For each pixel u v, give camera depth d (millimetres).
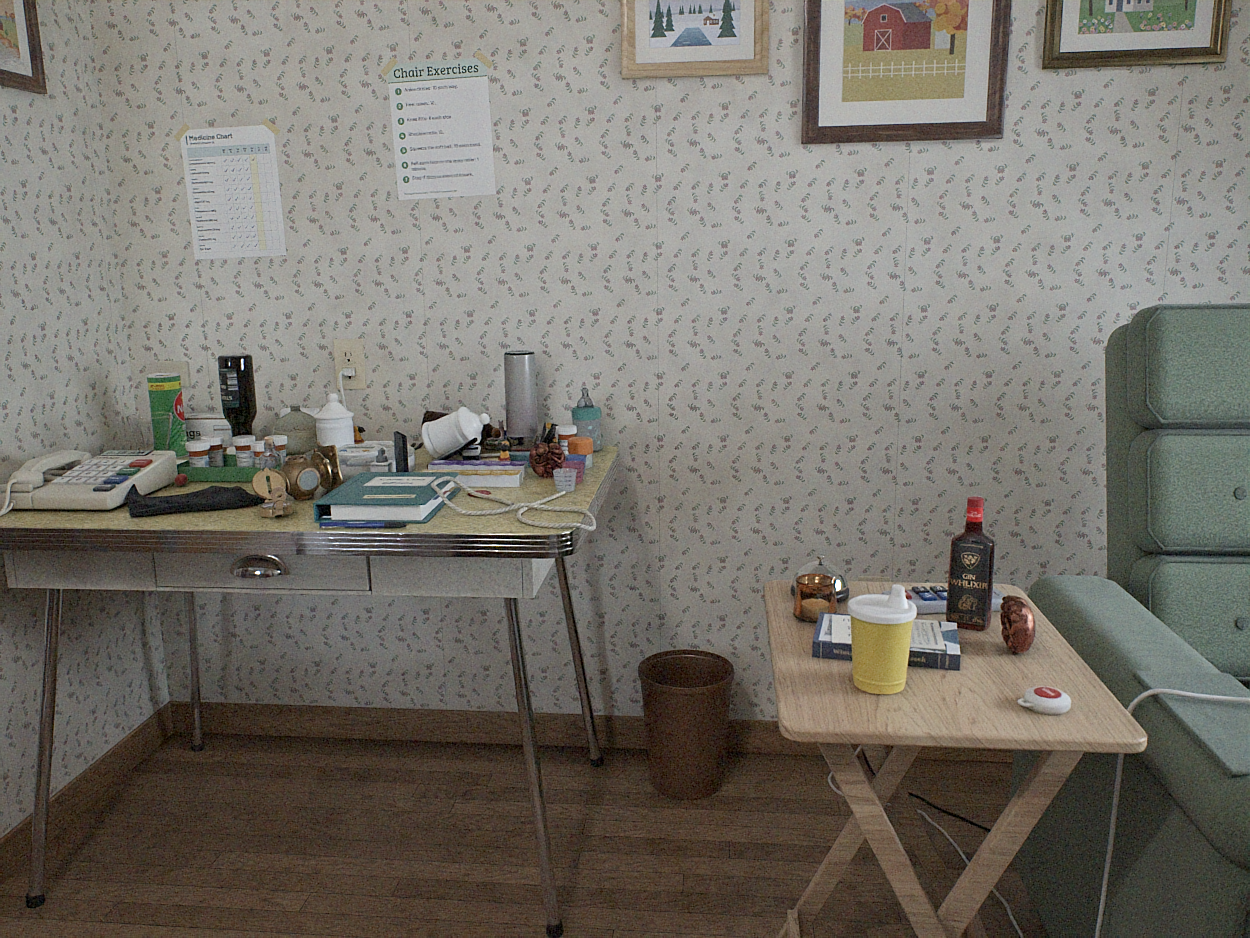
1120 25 1968
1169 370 1579
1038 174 2047
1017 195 2059
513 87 2122
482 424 2069
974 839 2007
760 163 2100
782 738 2348
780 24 2041
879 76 2034
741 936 1736
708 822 2083
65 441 2113
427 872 1932
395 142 2171
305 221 2228
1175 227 2039
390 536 1566
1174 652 1304
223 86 2187
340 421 2085
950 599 1337
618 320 2199
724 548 2280
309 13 2135
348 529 1583
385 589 1677
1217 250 2040
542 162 2147
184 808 2171
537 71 2110
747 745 2361
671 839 2026
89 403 2192
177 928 1783
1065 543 2195
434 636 2401
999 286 2099
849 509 2231
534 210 2170
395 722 2447
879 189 2085
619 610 2338
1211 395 1570
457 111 2143
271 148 2202
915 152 2063
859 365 2164
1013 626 1232
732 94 2078
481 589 1659
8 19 1928
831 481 2222
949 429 2171
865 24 2017
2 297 1926
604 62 2092
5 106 1932
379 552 1573
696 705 2102
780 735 2347
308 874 1932
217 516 1676
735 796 2180
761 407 2205
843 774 1114
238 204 2236
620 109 2108
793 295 2148
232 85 2184
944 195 2074
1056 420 2143
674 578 2307
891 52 2022
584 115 2118
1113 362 1682
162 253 2279
